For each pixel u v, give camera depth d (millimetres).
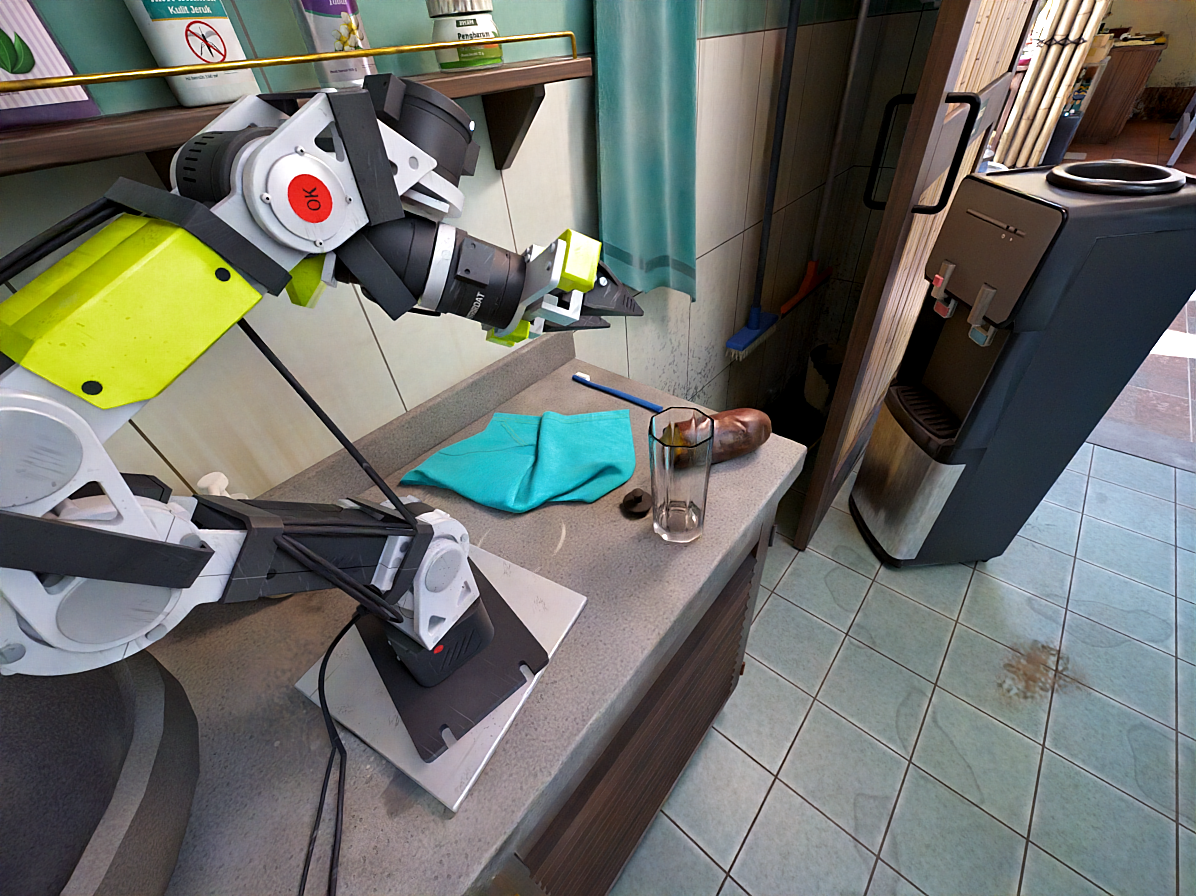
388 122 281
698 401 1434
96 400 189
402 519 351
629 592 513
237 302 219
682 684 650
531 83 508
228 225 206
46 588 192
